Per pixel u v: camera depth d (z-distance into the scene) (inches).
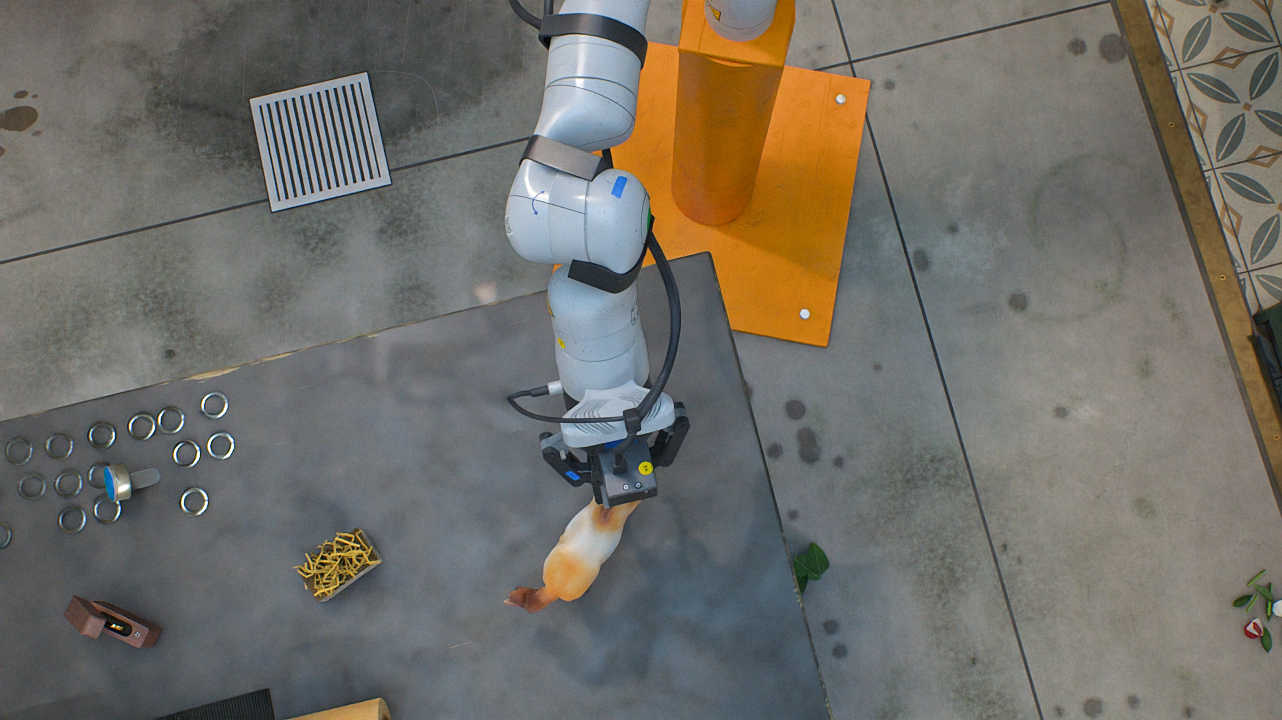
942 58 94.83
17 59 95.06
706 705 52.89
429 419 55.07
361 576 53.88
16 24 95.56
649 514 54.31
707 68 66.69
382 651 53.32
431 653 53.30
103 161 93.61
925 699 86.57
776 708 52.86
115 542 54.17
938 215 92.67
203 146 93.79
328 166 93.34
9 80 94.76
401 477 54.62
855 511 88.85
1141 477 89.21
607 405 39.88
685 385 55.30
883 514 88.81
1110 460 89.43
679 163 83.84
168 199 93.07
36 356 91.01
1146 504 88.87
